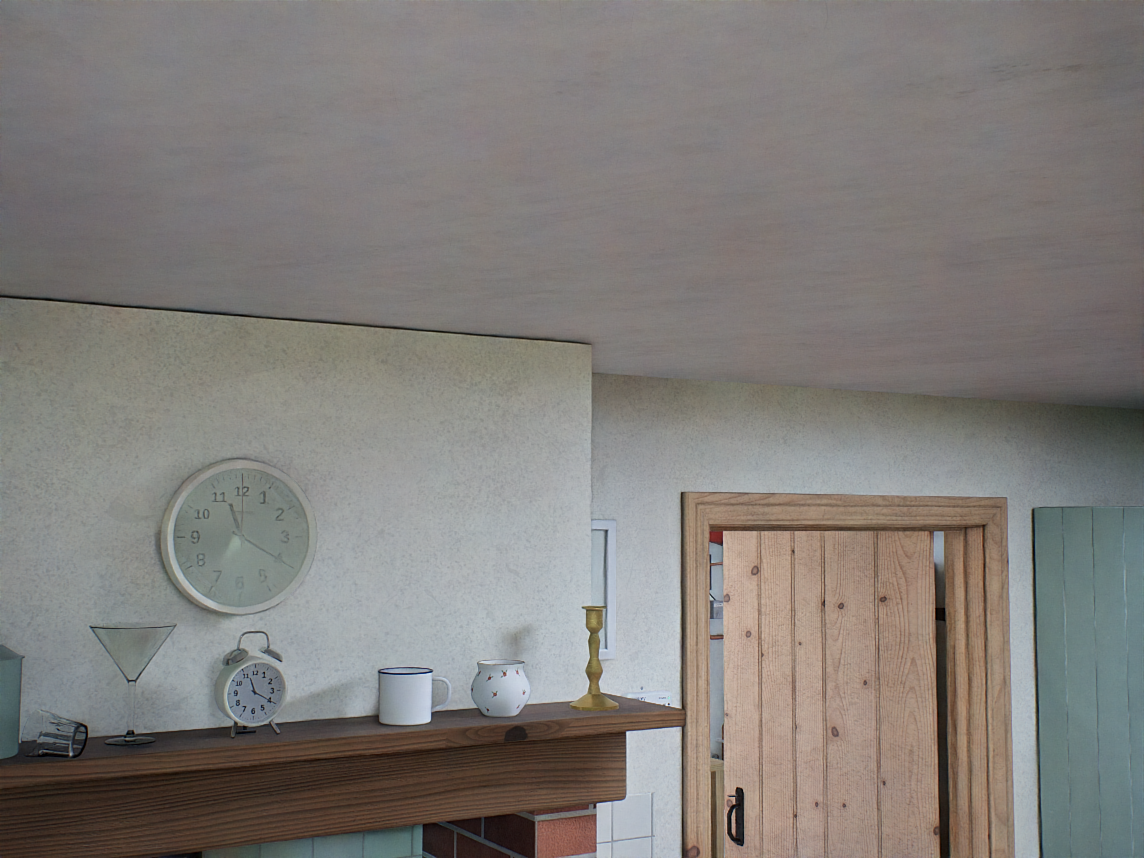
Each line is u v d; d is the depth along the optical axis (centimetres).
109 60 98.2
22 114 111.5
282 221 150.5
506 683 223.7
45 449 202.6
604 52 95.8
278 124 113.7
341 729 211.4
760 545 427.6
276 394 220.7
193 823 204.4
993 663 358.5
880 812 381.2
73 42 94.6
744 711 430.5
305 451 222.6
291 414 221.8
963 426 359.5
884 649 382.0
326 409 224.8
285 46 95.0
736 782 432.4
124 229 155.2
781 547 419.1
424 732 210.9
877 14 88.6
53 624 201.8
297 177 131.2
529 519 242.7
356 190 136.2
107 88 104.6
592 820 243.4
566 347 248.6
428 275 183.2
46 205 143.6
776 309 211.5
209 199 140.4
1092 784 349.2
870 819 384.0
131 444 208.8
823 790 400.0
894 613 379.3
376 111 109.9
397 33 92.3
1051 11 88.2
